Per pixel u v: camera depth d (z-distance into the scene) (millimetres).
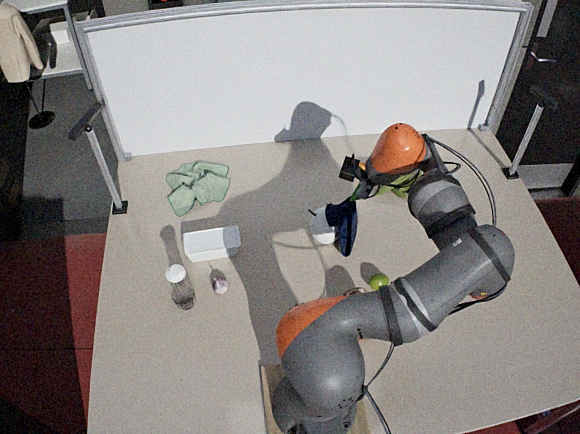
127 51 1558
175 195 1763
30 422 1330
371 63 1741
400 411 1254
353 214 1471
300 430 1129
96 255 2475
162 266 1580
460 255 909
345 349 911
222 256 1594
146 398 1277
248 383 1315
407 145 1143
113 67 1598
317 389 887
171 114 1806
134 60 1591
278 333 982
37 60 2845
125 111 1759
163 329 1425
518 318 1436
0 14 2495
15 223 2521
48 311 2240
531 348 1364
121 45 1535
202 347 1388
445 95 1903
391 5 1521
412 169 1204
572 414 1862
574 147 2511
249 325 1438
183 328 1429
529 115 2290
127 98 1713
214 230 1603
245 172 1873
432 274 931
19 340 2123
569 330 1397
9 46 2678
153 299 1495
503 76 1835
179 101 1764
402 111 1948
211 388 1303
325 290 1520
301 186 1822
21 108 3404
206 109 1813
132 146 1901
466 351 1369
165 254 1613
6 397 1922
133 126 1822
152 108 1769
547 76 2091
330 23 1587
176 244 1641
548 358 1337
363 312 943
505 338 1392
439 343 1390
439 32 1657
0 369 2013
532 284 1520
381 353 1374
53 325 2189
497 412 1236
